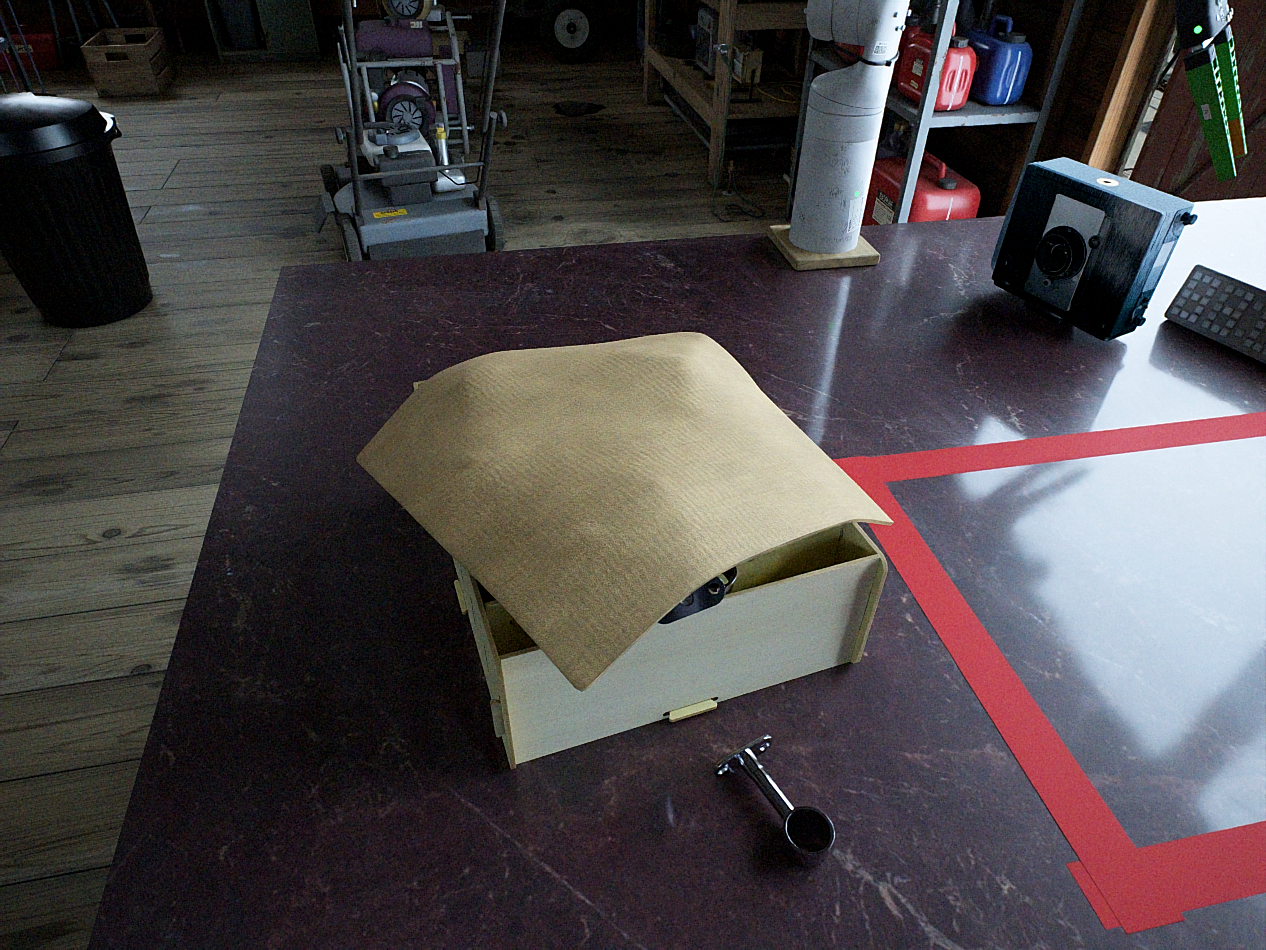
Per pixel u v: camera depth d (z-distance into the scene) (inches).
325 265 41.82
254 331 100.24
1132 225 33.62
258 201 132.33
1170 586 25.34
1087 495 28.65
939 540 26.78
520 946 17.10
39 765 55.12
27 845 50.95
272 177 140.72
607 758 20.49
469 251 114.48
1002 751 20.81
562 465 20.50
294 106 173.23
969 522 27.47
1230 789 20.09
